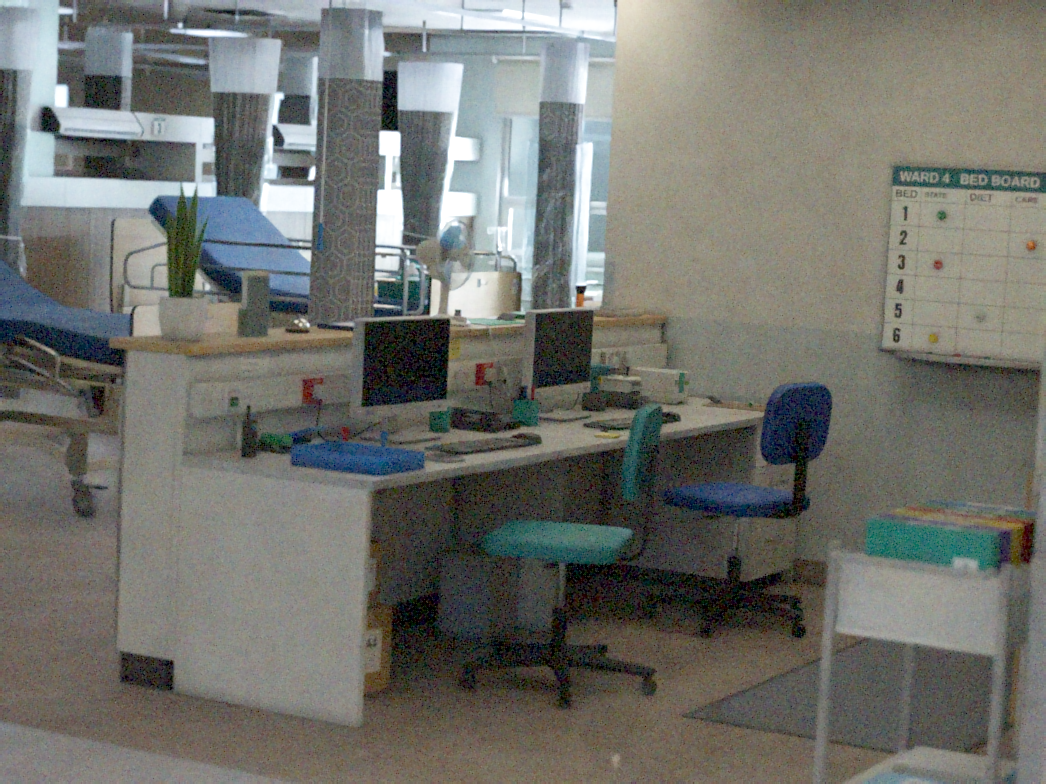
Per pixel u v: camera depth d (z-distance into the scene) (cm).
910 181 934.1
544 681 754.0
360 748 654.4
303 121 1652.5
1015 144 913.6
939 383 934.7
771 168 965.0
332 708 682.2
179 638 708.6
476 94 1733.9
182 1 1540.4
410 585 829.7
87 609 833.8
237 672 698.5
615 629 847.9
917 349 936.5
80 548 962.0
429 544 838.8
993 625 531.2
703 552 939.0
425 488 832.7
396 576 820.7
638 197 996.0
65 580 888.1
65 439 1325.8
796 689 760.0
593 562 719.9
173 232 716.0
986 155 919.6
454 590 812.1
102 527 1019.2
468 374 843.2
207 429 714.2
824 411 856.7
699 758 663.2
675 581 946.0
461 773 632.8
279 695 691.4
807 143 956.5
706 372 985.1
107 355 1021.3
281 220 1523.2
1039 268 910.3
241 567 695.5
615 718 707.2
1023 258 913.2
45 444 1054.7
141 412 710.6
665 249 991.2
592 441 800.8
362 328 750.3
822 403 854.5
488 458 737.3
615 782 631.8
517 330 877.7
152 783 606.4
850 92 946.0
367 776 624.6
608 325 944.6
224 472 696.5
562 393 873.6
